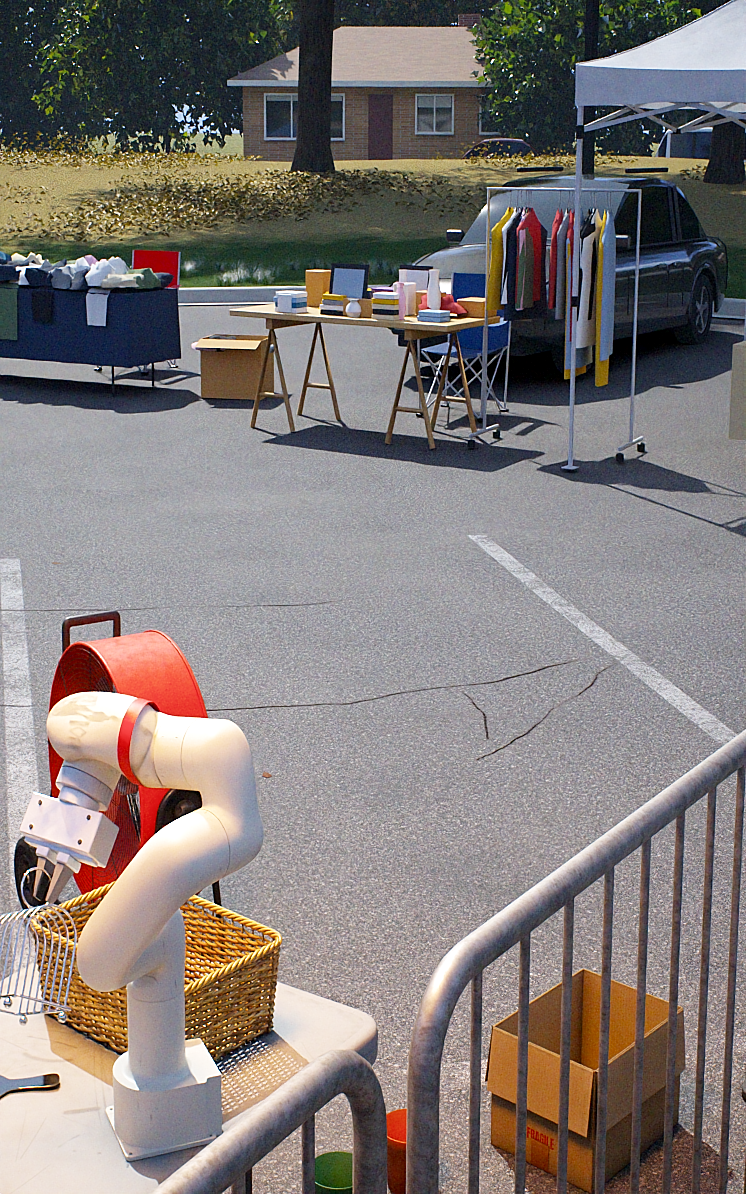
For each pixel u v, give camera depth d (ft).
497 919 6.581
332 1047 8.325
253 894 16.658
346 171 112.234
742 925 16.067
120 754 7.096
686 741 21.022
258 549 30.895
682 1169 12.238
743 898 16.643
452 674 23.634
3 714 21.881
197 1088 7.462
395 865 17.346
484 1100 13.094
